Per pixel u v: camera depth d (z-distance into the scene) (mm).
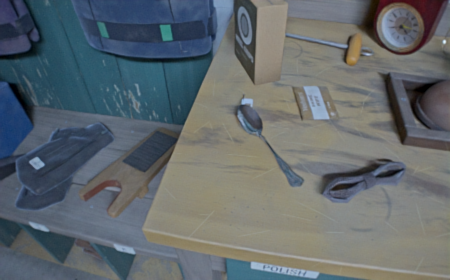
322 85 492
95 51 840
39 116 1035
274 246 308
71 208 779
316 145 403
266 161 386
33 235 892
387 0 522
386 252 299
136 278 1028
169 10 582
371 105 458
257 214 334
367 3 606
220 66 531
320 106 449
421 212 329
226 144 406
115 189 822
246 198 349
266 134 418
